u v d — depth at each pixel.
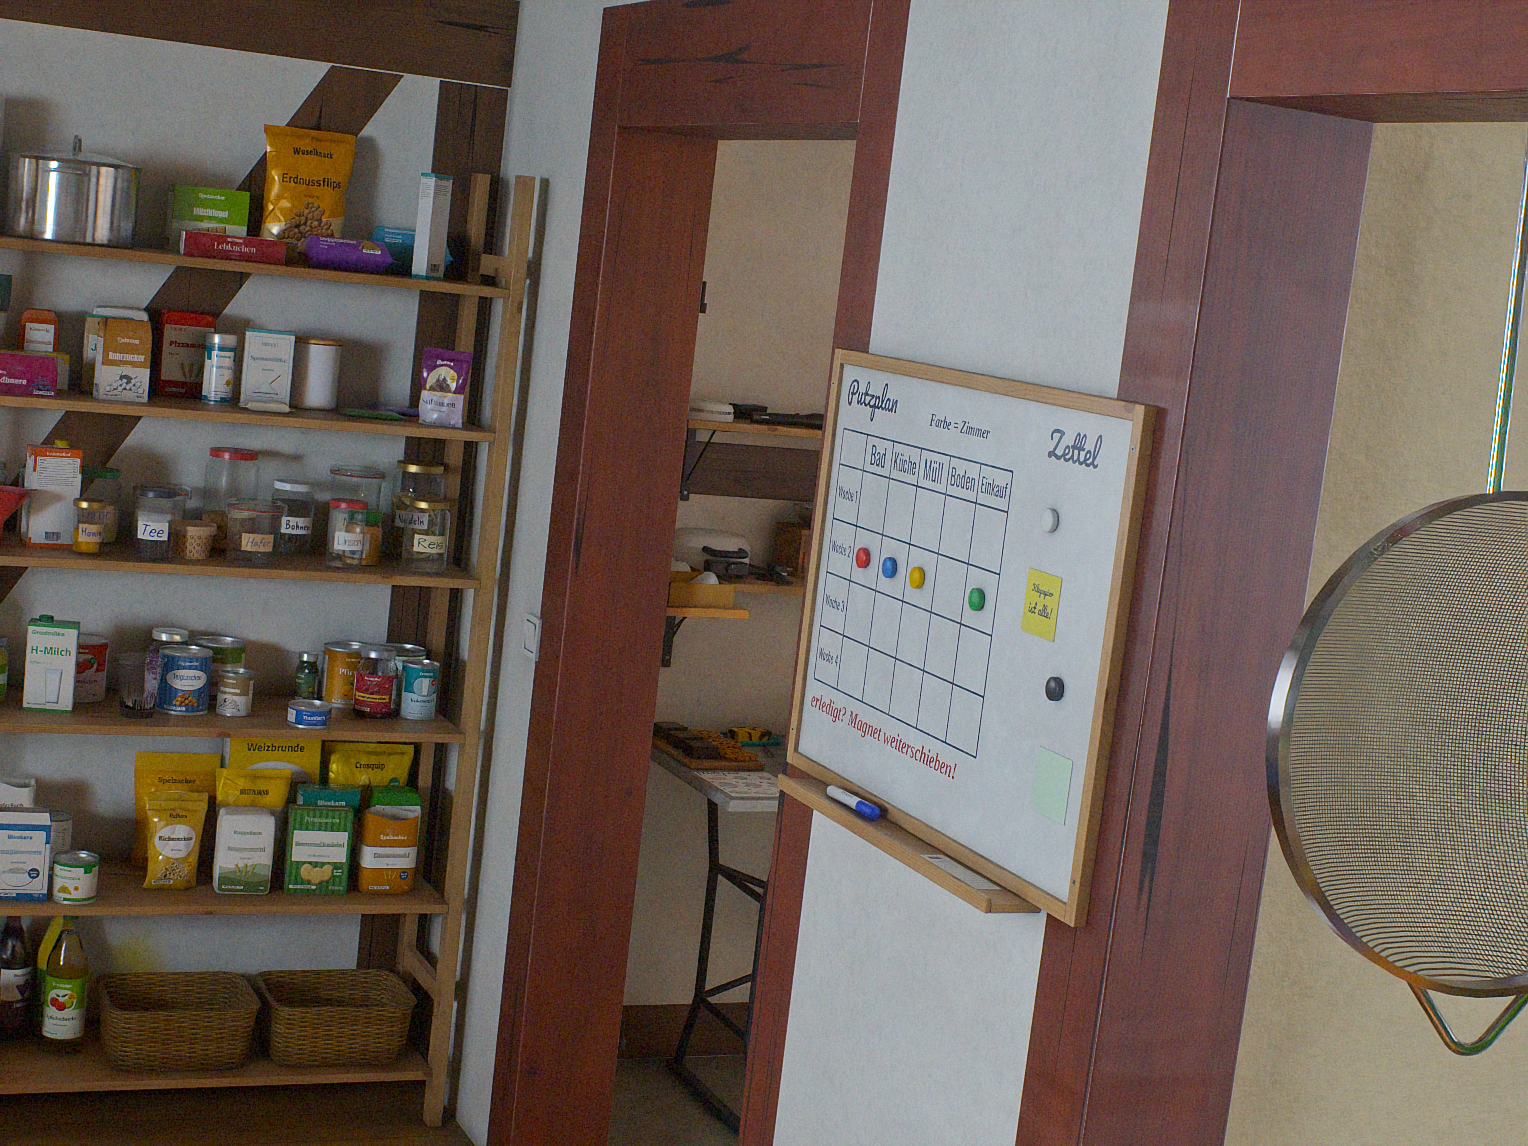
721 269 5.050
